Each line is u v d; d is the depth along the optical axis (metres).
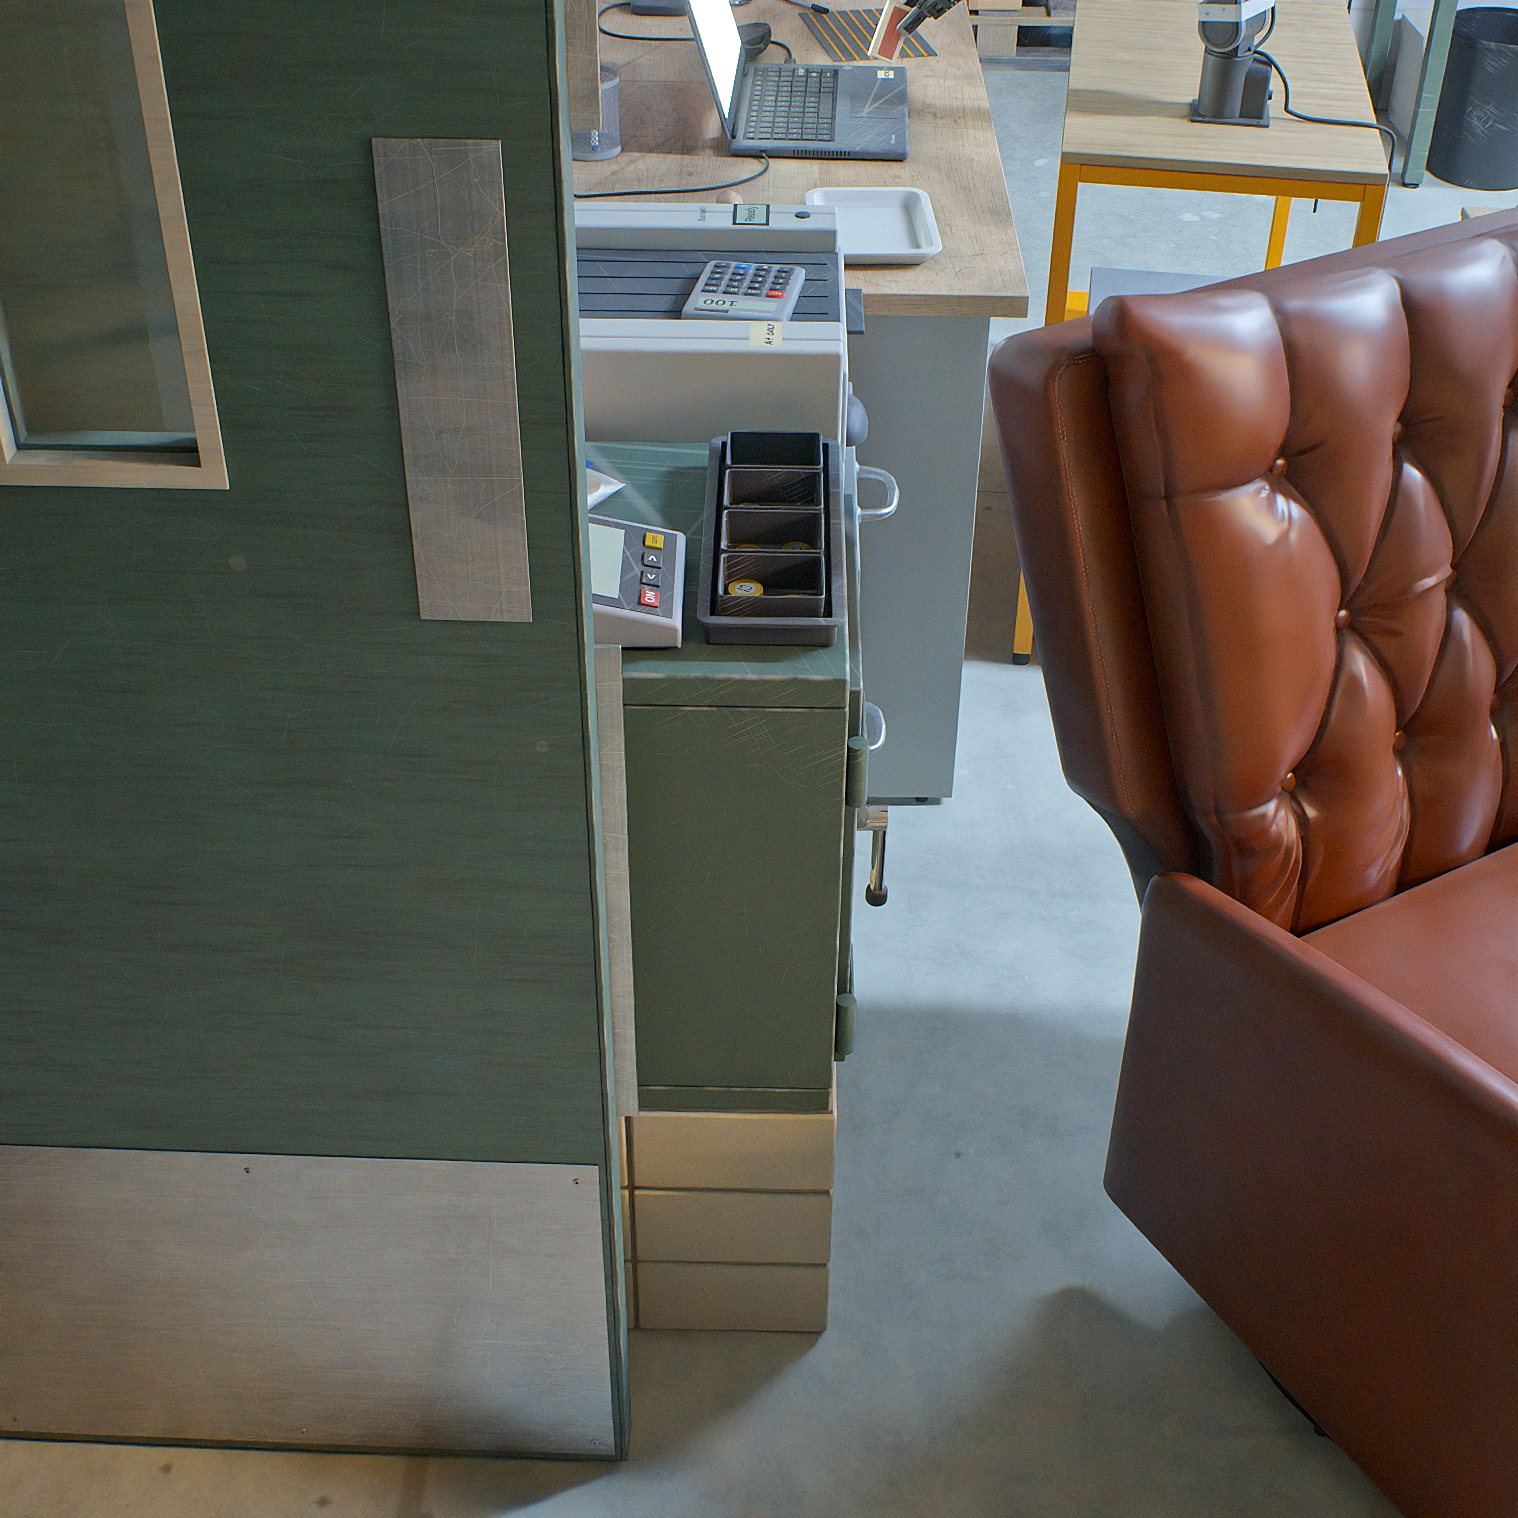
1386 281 1.764
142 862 1.524
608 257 2.131
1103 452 1.744
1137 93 2.753
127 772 1.474
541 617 1.384
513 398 1.285
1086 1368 2.049
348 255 1.233
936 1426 1.994
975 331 2.364
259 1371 1.883
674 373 1.915
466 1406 1.904
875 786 2.758
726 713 1.622
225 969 1.585
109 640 1.406
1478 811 1.986
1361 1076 1.686
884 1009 2.458
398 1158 1.706
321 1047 1.632
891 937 2.561
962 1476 1.949
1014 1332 2.084
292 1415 1.922
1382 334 1.742
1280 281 1.757
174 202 1.214
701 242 2.143
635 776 1.660
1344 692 1.857
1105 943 2.556
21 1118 1.694
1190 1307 2.110
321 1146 1.701
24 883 1.540
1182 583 1.749
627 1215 1.977
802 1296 2.044
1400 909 1.938
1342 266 1.843
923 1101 2.339
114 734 1.454
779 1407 2.010
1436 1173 1.641
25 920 1.562
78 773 1.476
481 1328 1.834
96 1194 1.745
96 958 1.583
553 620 1.385
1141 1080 2.004
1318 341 1.715
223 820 1.497
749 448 1.846
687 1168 1.935
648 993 1.802
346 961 1.576
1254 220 4.411
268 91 1.175
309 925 1.555
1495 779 1.993
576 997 1.591
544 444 1.306
